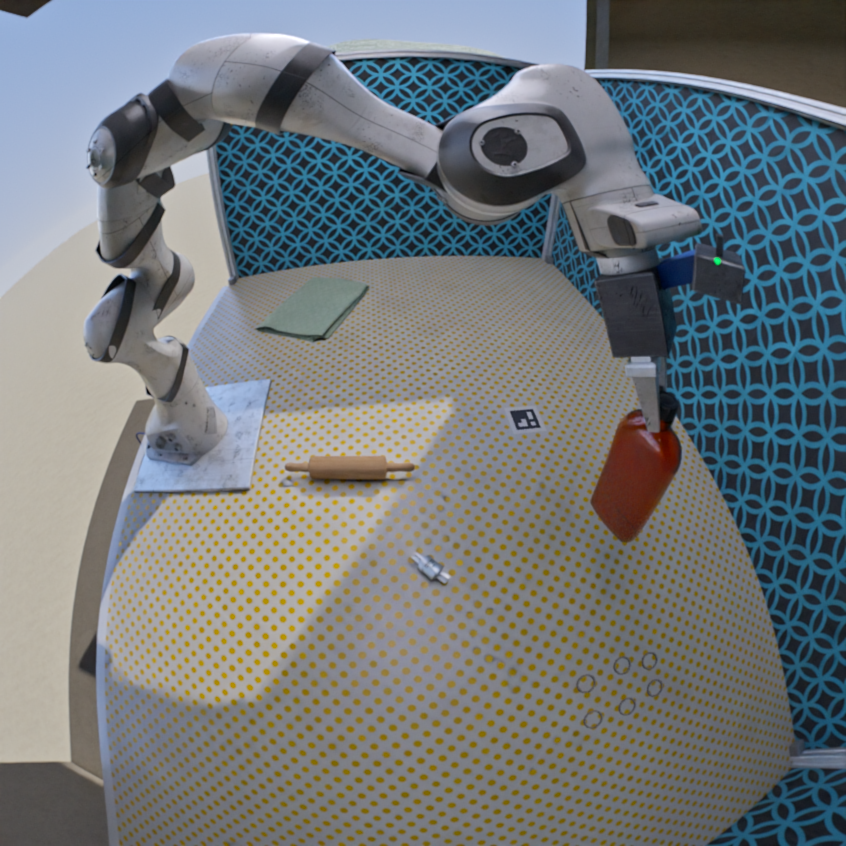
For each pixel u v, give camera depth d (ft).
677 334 2.449
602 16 1.899
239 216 3.542
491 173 0.690
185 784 0.731
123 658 1.169
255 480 2.122
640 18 1.428
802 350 1.221
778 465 1.489
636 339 0.922
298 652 1.444
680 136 1.653
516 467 2.247
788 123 0.642
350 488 2.120
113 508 4.427
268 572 1.725
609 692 1.273
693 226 0.598
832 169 0.524
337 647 1.484
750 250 1.468
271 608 1.588
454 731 1.205
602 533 1.919
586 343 3.205
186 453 2.145
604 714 1.190
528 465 2.258
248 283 4.010
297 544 1.855
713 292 0.686
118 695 0.982
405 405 2.591
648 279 0.798
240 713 1.157
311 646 1.474
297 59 0.558
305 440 2.355
